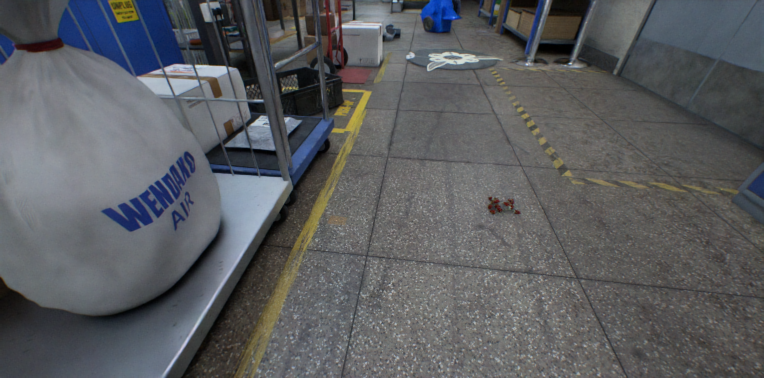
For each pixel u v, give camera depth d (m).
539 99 1.967
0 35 1.000
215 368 0.626
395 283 0.797
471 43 3.581
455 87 2.183
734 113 1.510
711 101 1.632
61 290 0.477
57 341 0.510
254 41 0.668
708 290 0.776
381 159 1.334
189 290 0.592
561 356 0.643
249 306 0.743
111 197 0.460
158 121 0.555
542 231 0.956
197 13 1.590
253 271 0.831
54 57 0.444
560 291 0.775
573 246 0.903
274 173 0.943
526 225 0.980
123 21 1.408
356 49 2.615
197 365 0.631
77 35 1.225
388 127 1.614
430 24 4.114
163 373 0.469
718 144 1.439
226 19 3.916
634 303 0.746
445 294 0.769
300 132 1.180
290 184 0.919
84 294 0.485
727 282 0.796
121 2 1.392
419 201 1.086
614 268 0.835
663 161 1.311
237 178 0.919
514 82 2.279
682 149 1.400
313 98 1.720
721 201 1.079
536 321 0.708
